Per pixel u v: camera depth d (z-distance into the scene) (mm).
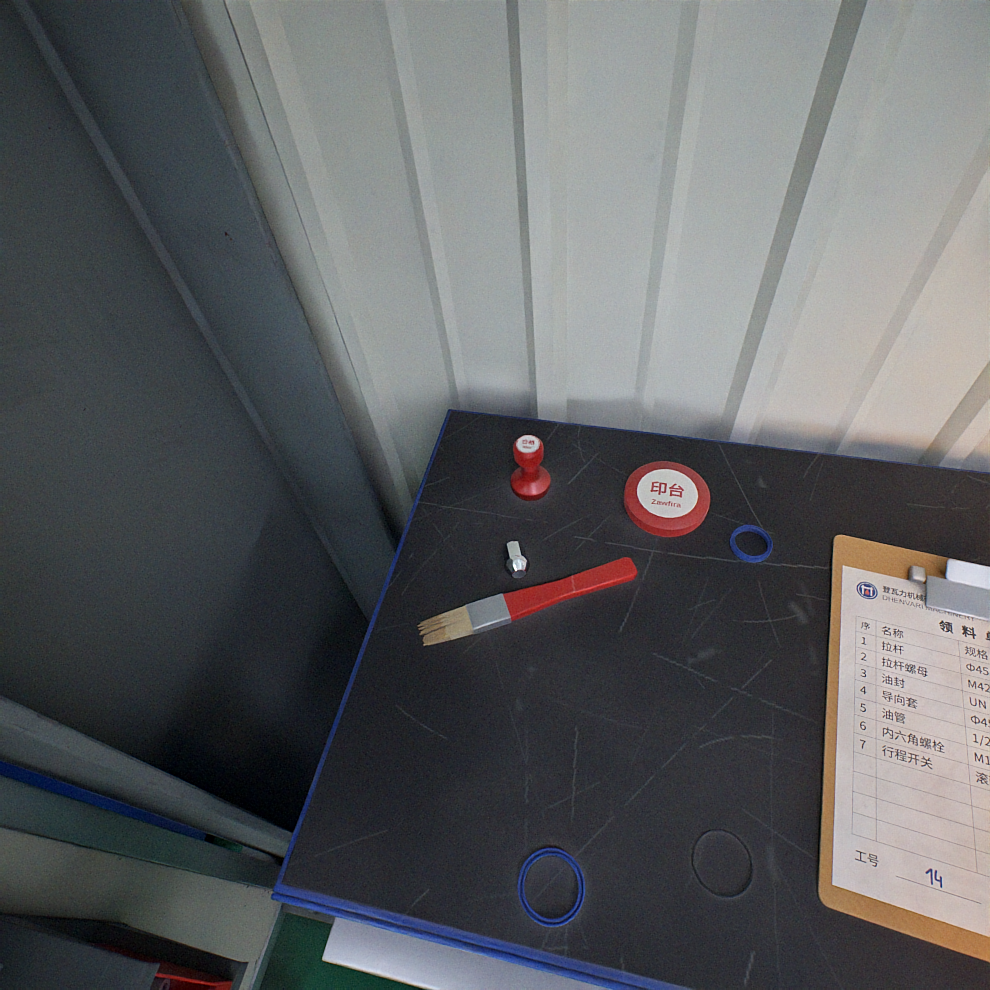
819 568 611
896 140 478
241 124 575
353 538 1060
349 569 1161
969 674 541
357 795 515
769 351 636
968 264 541
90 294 567
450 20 475
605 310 657
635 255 600
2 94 470
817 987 428
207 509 769
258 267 633
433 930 462
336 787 520
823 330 622
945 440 691
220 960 750
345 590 1199
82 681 616
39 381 530
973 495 650
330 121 556
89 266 562
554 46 465
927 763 502
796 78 459
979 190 491
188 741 790
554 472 698
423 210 603
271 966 1249
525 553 626
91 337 574
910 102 456
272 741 999
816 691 543
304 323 691
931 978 427
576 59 478
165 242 632
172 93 506
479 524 663
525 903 461
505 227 604
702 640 576
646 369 705
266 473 885
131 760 517
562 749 527
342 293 690
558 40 464
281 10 492
